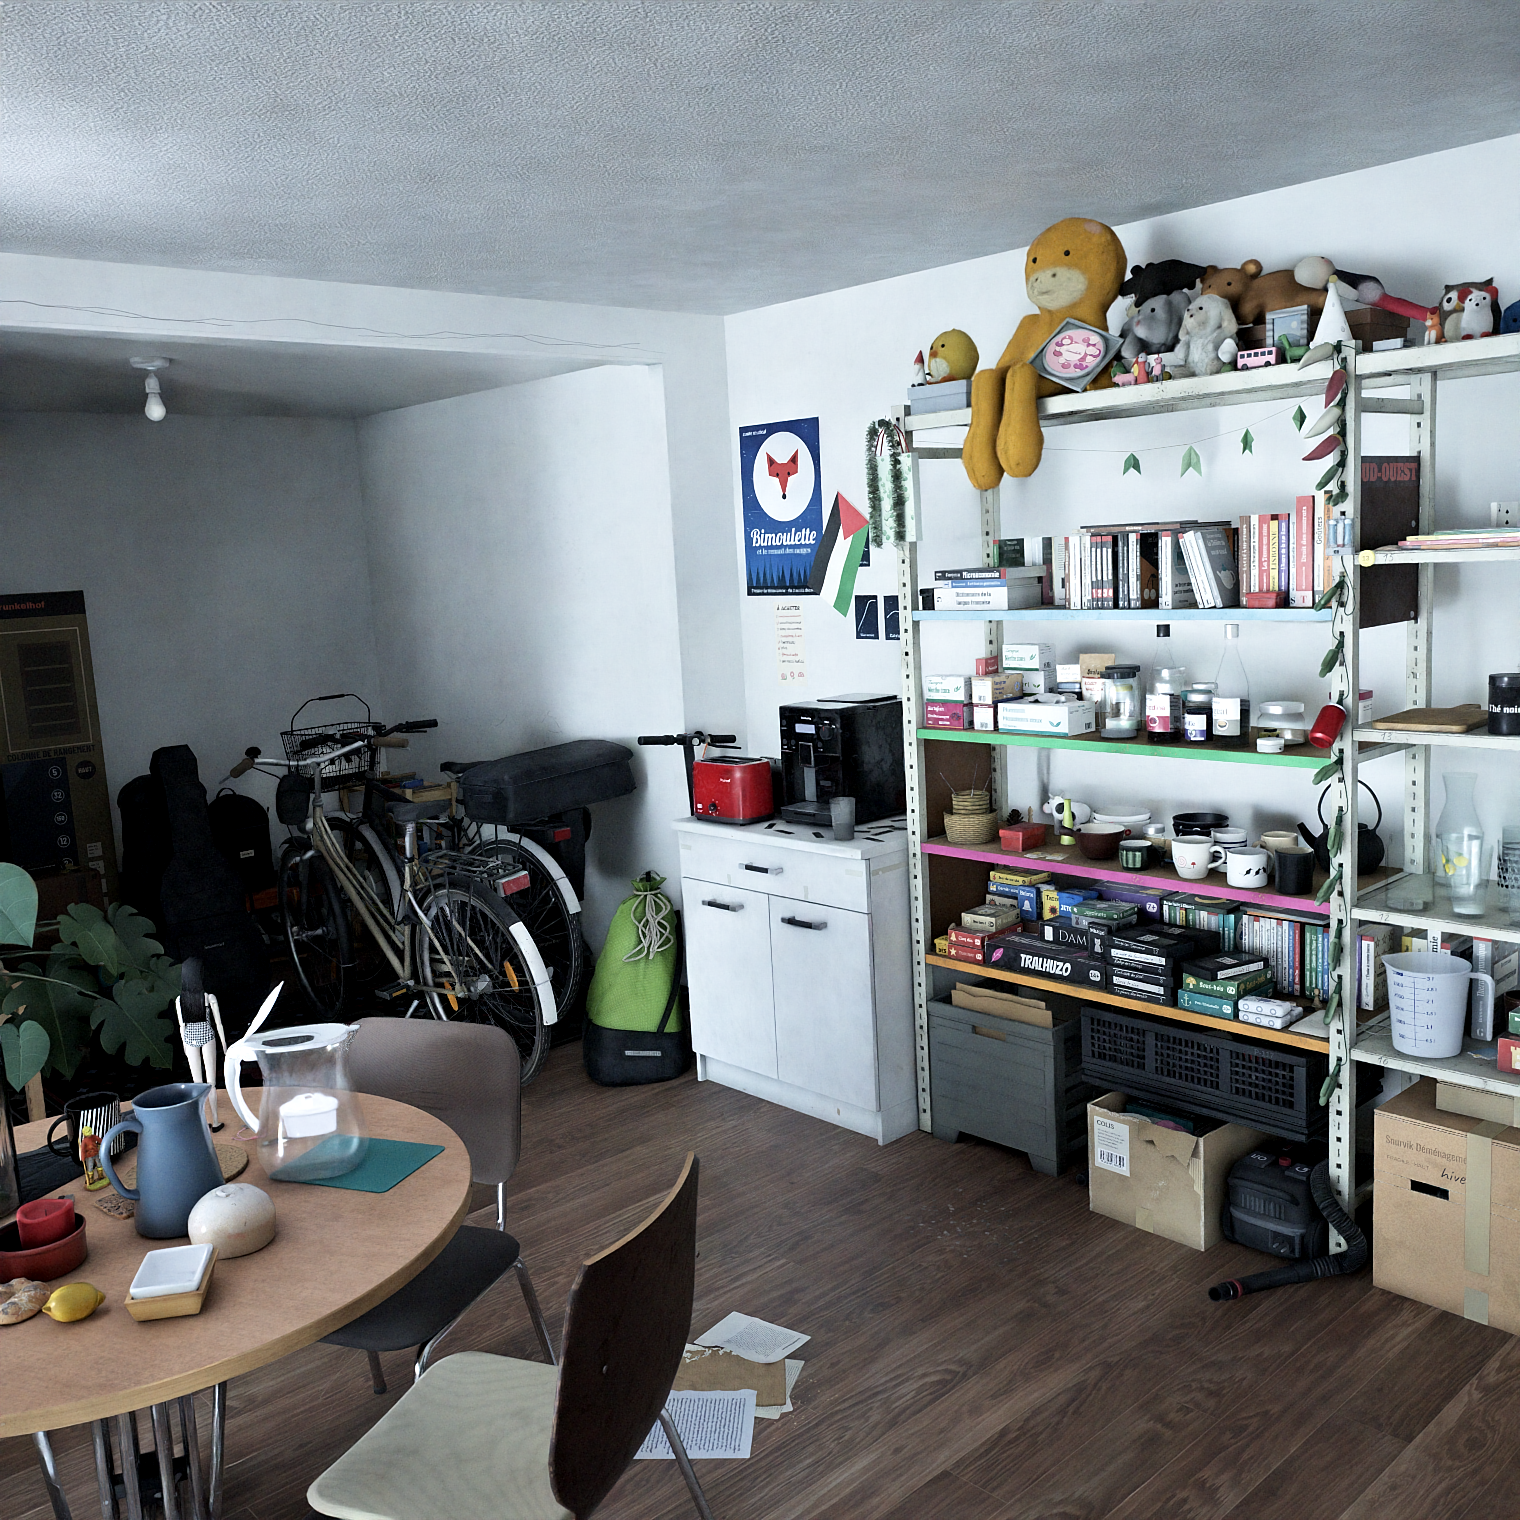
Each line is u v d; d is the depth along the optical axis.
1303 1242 3.276
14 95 2.433
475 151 2.909
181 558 6.121
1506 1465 2.597
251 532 6.318
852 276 4.514
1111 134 3.042
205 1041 2.497
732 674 5.310
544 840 5.143
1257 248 3.694
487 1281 2.573
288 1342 1.850
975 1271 3.375
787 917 4.178
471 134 2.792
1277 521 3.216
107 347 4.225
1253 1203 3.340
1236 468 3.820
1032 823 3.937
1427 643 3.310
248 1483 2.740
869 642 4.866
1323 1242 3.303
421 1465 2.012
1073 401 3.471
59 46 2.222
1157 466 3.988
